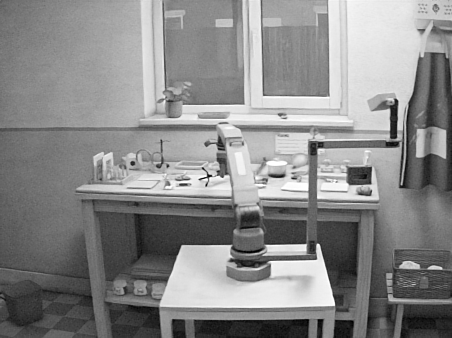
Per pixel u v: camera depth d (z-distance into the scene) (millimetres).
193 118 3126
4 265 3635
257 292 1965
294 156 2941
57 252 3508
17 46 3255
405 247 3023
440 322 3000
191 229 3268
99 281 2784
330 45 3022
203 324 3151
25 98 3318
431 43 2756
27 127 3358
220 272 2147
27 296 3076
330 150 2997
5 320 3148
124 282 2867
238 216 2052
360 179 2599
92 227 2722
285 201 2456
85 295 3517
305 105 3126
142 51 3097
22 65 3275
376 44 2822
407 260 2964
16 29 3232
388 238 3033
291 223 3133
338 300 2731
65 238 3470
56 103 3279
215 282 2058
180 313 1878
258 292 1965
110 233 3390
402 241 3019
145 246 3357
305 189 2521
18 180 3456
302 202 2439
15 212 3515
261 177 2662
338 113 3118
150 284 2995
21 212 3504
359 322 2537
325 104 3101
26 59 3260
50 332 3034
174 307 1872
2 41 3271
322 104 3104
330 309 1841
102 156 2819
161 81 3294
